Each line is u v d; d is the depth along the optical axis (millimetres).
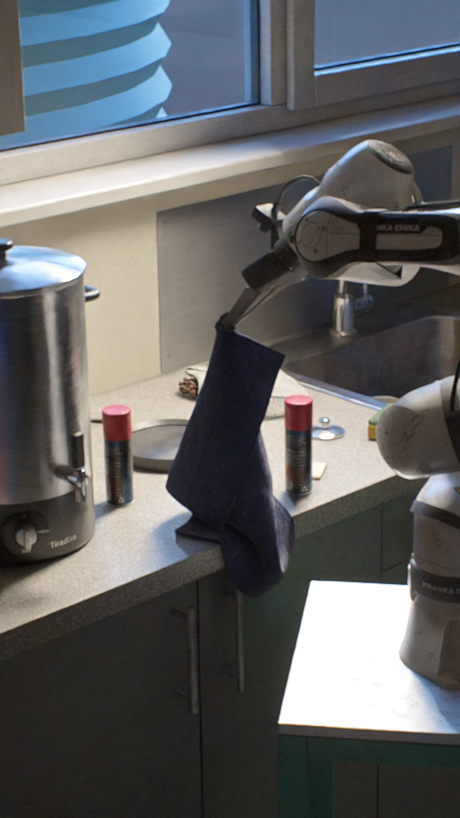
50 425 2343
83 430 2403
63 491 2388
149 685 2486
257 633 2620
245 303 2358
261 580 2483
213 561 2455
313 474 2678
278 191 3244
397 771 2959
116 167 3077
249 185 3191
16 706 2318
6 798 2347
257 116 3321
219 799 2654
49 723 2368
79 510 2424
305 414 2574
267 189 3223
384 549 2783
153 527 2515
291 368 3207
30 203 2828
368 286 3486
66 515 2403
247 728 2659
